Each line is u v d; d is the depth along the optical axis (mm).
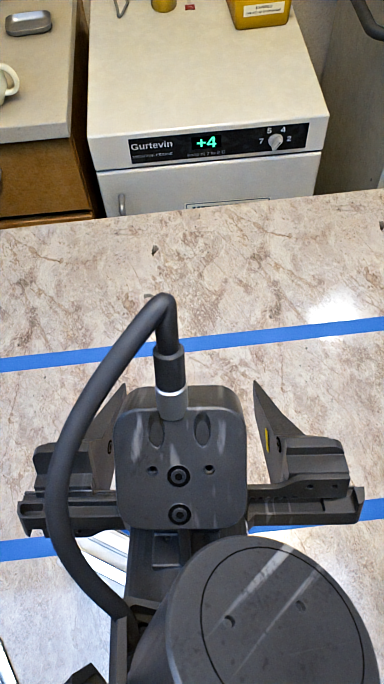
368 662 149
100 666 575
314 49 1579
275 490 263
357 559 619
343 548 625
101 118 1078
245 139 1086
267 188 1207
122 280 842
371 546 625
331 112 1554
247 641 143
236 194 1215
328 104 1575
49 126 1000
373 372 740
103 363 158
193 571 154
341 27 1399
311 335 775
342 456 266
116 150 1084
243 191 1209
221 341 777
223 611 147
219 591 151
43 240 893
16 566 631
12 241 895
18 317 815
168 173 1146
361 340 767
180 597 146
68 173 1125
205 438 190
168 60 1170
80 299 827
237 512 193
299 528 639
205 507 193
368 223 880
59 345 786
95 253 873
